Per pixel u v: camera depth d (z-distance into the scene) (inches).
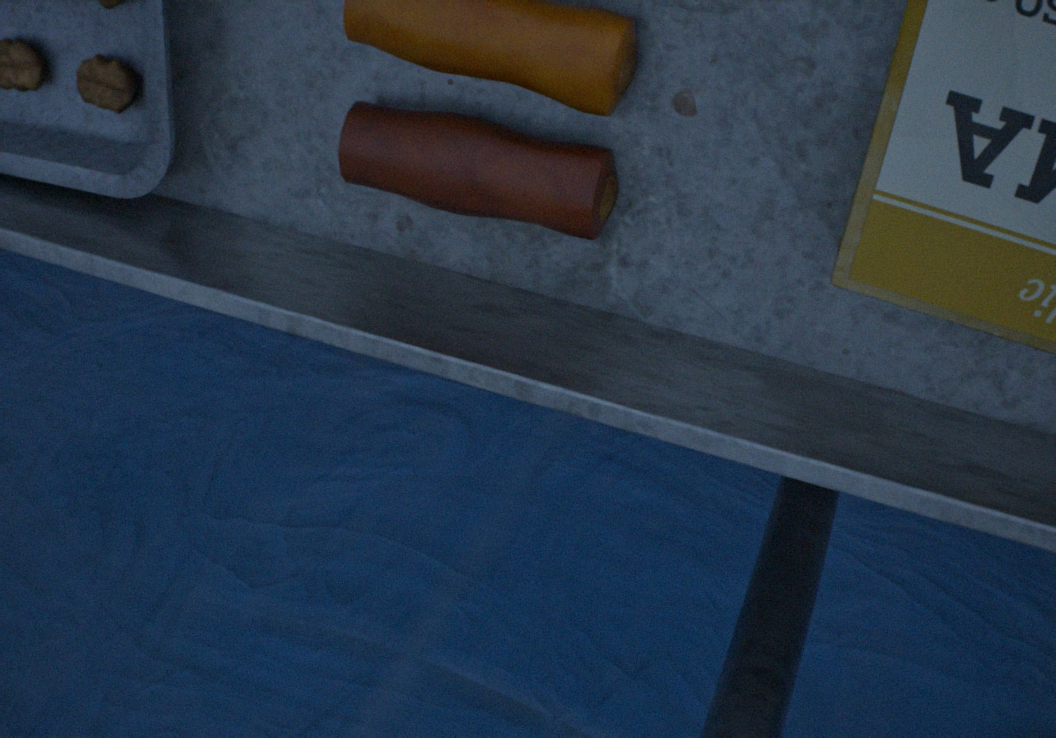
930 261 17.25
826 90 18.28
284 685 27.22
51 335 39.92
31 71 22.82
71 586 30.24
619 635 29.98
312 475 35.09
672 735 28.04
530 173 19.58
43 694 27.29
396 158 20.24
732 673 25.05
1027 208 16.31
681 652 29.85
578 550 32.17
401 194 20.86
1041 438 19.61
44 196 23.42
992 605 32.87
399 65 20.62
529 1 18.53
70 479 32.40
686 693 28.95
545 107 20.10
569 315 21.40
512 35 18.43
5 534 30.39
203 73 22.08
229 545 32.02
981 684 30.41
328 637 28.60
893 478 18.30
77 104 23.39
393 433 36.90
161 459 33.99
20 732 26.24
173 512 32.75
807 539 28.59
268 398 37.44
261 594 30.15
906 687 29.22
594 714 28.16
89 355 37.36
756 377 20.32
